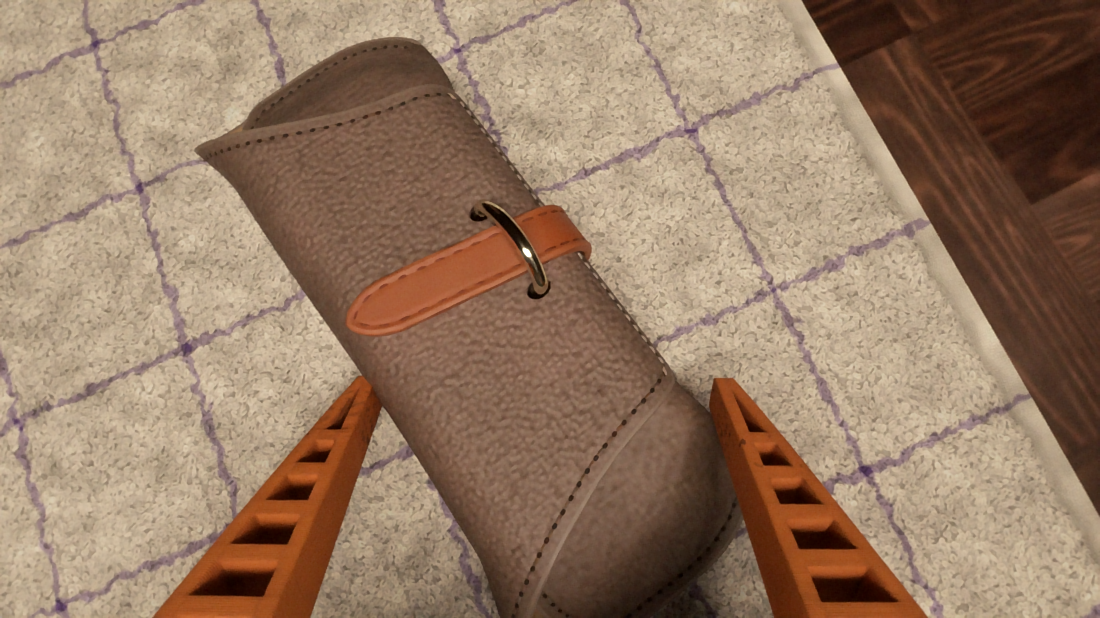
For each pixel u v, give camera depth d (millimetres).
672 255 157
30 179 170
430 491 149
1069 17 169
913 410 147
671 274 156
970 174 162
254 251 163
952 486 143
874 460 145
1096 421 148
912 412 147
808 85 165
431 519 147
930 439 146
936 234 155
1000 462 144
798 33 168
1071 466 147
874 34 171
